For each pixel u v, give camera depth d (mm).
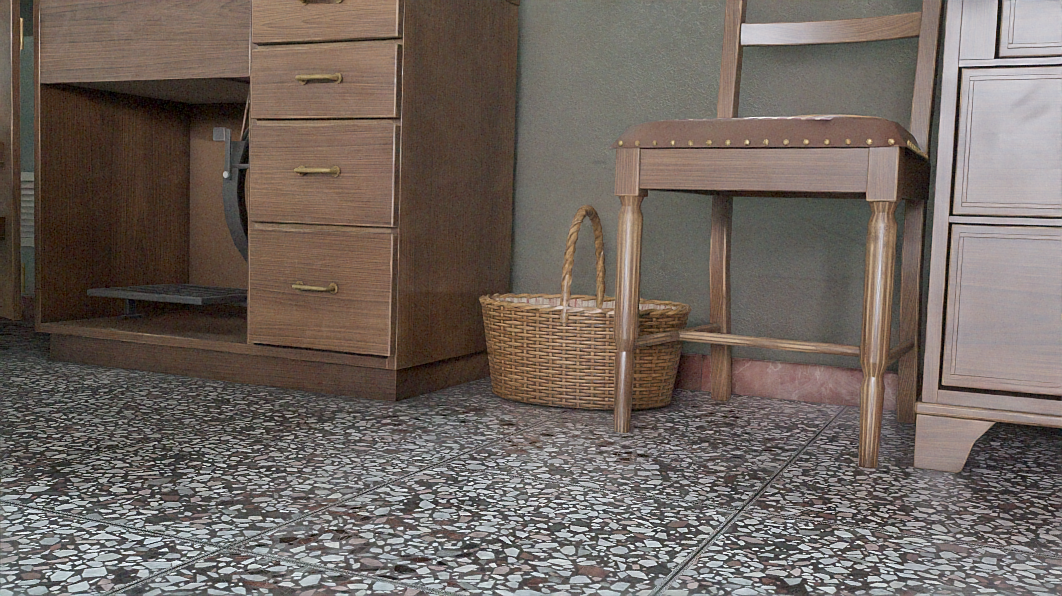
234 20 1881
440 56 1846
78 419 1582
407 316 1802
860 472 1407
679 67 2037
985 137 1385
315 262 1812
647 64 2064
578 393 1788
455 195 1926
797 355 1973
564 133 2146
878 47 1881
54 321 2163
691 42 2024
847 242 1923
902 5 1860
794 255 1965
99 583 905
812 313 1957
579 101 2129
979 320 1401
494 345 1870
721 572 986
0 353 2231
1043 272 1365
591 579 955
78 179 2195
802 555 1045
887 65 1876
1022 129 1366
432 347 1886
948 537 1122
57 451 1376
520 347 1818
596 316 1759
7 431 1485
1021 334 1381
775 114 1964
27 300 2818
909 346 1694
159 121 2389
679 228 2056
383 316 1760
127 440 1453
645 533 1101
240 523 1089
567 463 1403
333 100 1777
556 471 1357
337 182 1783
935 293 1422
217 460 1356
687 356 2052
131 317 2261
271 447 1439
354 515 1131
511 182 2132
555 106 2151
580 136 2132
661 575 972
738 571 991
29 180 2798
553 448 1491
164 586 903
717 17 2000
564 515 1158
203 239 2481
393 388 1813
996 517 1207
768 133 1472
